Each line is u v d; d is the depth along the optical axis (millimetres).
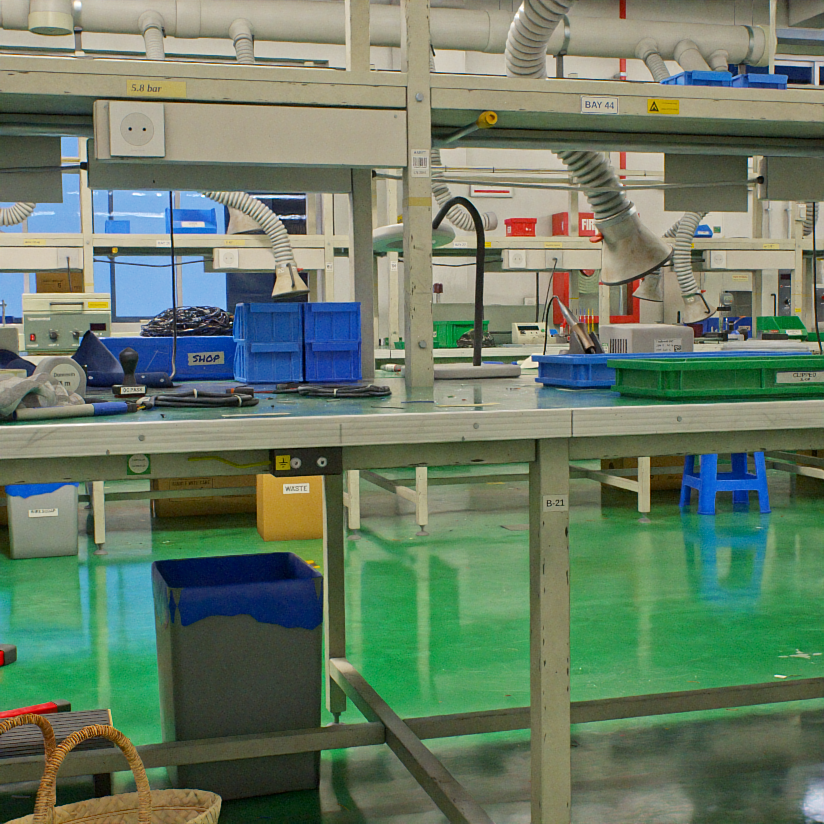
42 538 5060
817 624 3797
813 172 2745
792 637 3645
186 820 1597
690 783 2501
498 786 2498
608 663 3391
